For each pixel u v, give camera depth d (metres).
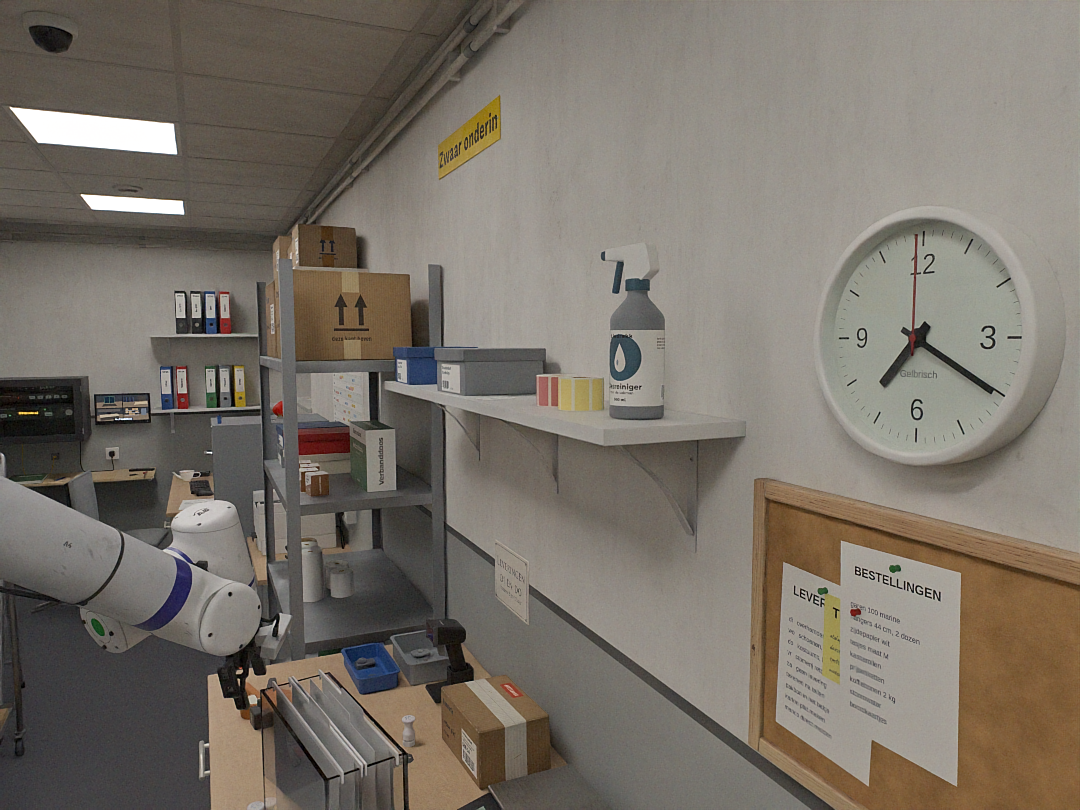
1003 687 0.687
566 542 1.544
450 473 2.254
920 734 0.769
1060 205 0.639
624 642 1.344
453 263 2.148
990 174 0.694
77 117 2.870
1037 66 0.652
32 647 4.417
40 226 5.459
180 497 5.040
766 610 0.976
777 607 0.957
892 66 0.786
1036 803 0.664
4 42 2.144
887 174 0.797
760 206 0.977
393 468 2.317
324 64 2.323
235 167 3.703
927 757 0.762
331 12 1.956
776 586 0.957
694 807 1.165
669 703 1.218
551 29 1.514
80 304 5.599
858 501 0.837
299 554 2.130
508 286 1.776
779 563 0.950
